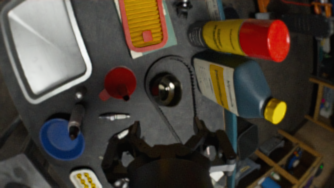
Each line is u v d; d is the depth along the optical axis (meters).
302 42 1.914
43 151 0.355
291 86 2.058
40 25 0.272
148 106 0.422
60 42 0.302
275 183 1.556
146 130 0.440
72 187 0.416
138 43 0.333
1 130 0.949
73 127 0.260
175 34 0.389
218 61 0.327
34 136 0.336
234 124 0.486
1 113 0.923
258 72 0.274
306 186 1.358
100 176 0.436
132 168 0.155
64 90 0.339
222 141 0.184
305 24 0.867
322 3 0.655
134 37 0.317
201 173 0.122
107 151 0.179
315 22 0.773
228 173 0.160
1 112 0.921
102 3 0.311
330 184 1.238
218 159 0.166
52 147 0.344
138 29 0.321
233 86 0.291
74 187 0.418
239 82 0.276
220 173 0.597
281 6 1.568
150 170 0.120
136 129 0.225
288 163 1.817
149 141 0.454
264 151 2.049
